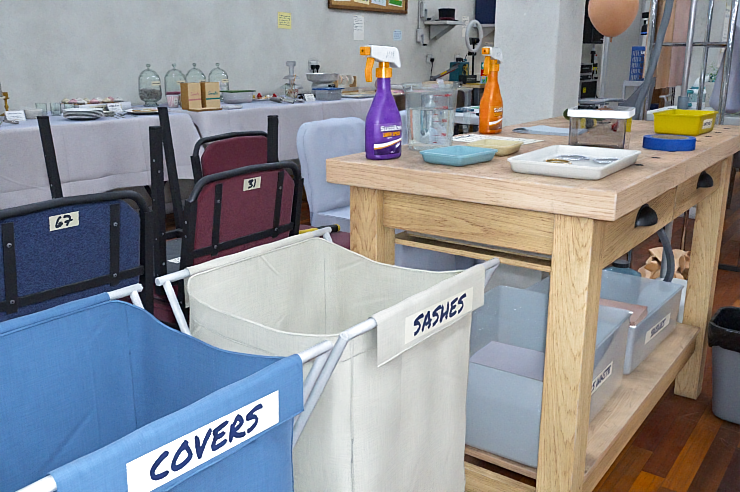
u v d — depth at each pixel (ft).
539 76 8.170
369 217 4.851
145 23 14.822
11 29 12.652
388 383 3.422
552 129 6.460
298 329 4.662
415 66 23.129
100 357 3.468
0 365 3.074
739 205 16.942
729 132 6.413
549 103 8.167
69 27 13.510
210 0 16.079
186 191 16.368
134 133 11.943
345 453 3.354
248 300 4.251
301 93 18.970
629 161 4.444
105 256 4.968
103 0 13.984
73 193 11.188
